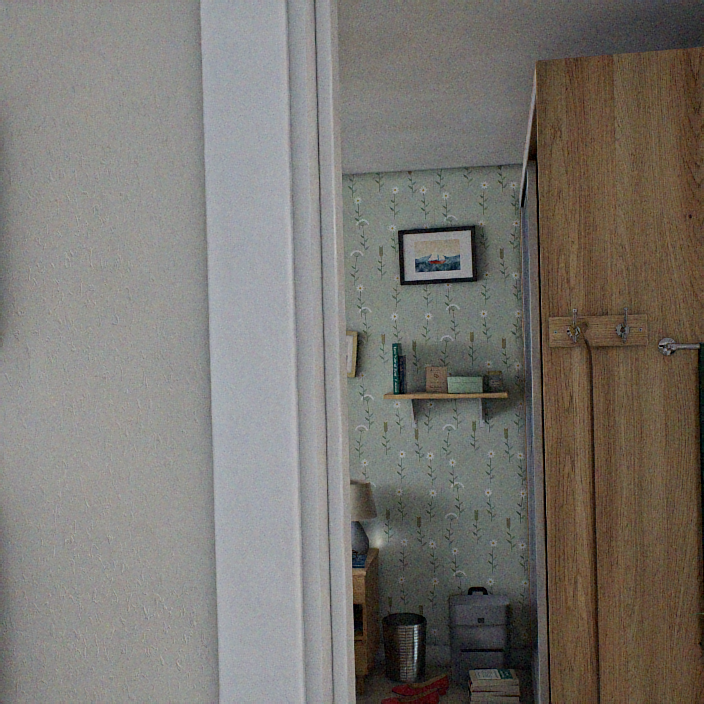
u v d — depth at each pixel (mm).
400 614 4078
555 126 2025
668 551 1993
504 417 4040
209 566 629
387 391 4134
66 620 649
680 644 1991
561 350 2029
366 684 3896
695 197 1973
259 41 603
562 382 2030
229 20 607
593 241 2014
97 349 642
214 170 610
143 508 637
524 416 4024
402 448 4125
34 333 650
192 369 629
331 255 642
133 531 639
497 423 4046
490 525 4057
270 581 606
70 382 646
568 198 2022
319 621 615
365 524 4161
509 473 4039
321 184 642
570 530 2031
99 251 641
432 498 4103
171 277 631
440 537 4099
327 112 641
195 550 631
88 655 646
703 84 1967
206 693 630
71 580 648
